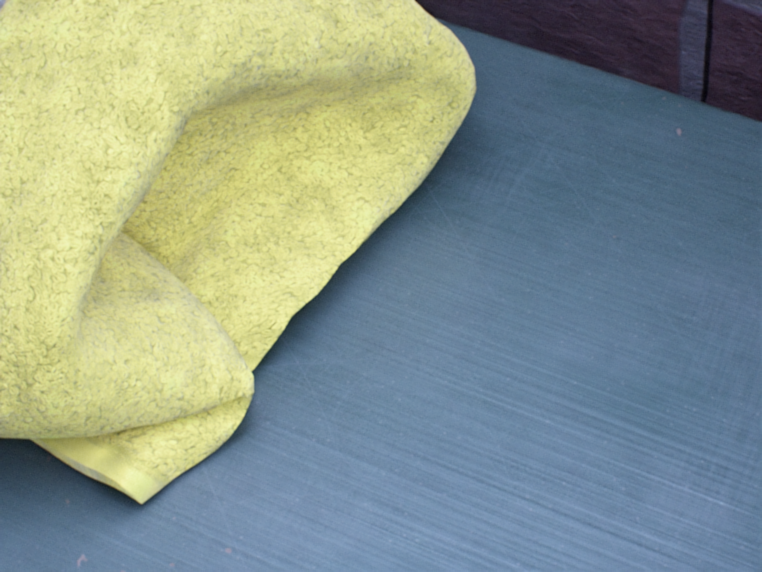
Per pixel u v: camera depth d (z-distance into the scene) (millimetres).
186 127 549
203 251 566
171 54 505
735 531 513
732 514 517
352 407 548
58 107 503
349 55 541
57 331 493
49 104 504
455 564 513
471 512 523
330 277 579
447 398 548
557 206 591
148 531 525
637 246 579
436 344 560
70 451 533
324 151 575
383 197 576
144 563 519
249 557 518
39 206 496
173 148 553
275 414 548
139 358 517
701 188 592
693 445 532
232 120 556
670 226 583
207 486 534
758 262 572
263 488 532
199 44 508
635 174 598
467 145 610
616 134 609
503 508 523
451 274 577
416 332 564
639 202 590
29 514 531
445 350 559
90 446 533
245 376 534
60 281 492
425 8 700
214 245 566
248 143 568
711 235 580
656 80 669
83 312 519
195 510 529
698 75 658
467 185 599
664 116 613
